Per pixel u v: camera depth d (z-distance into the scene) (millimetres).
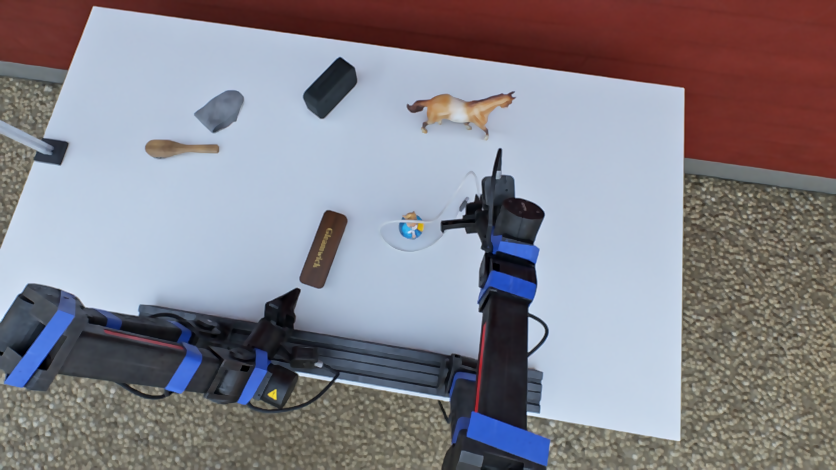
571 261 919
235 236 935
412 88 1016
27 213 950
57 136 992
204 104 1009
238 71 1029
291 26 1236
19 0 1313
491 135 987
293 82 1021
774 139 1407
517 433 417
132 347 510
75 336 461
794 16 926
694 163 1652
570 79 1019
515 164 970
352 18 1157
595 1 979
